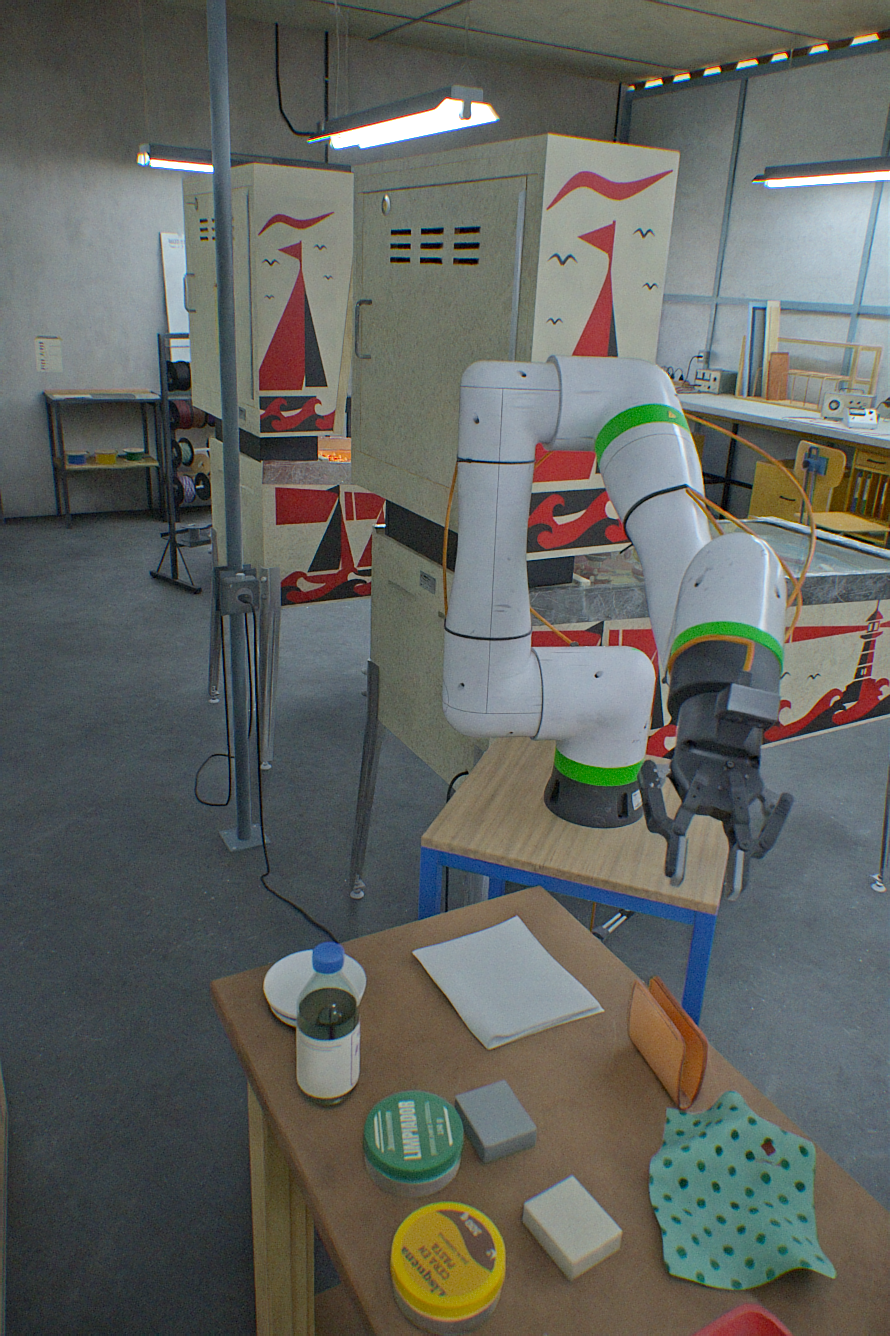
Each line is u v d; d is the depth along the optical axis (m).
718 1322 0.752
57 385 6.149
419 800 3.134
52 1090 1.970
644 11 5.377
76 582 5.081
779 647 0.912
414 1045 1.033
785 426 5.496
